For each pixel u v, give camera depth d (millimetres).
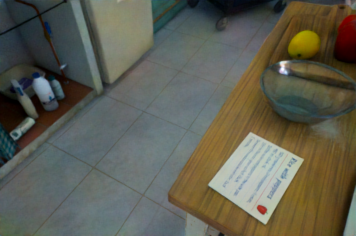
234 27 2517
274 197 461
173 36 2463
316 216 442
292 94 632
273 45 771
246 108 608
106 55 1801
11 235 1307
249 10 2717
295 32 772
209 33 2470
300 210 448
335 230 428
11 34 1897
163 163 1531
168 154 1572
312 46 638
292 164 503
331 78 637
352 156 515
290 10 898
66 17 1551
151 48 2345
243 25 2532
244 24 2543
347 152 521
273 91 642
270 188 472
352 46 622
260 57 736
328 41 733
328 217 441
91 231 1295
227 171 497
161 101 1883
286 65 674
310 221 437
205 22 2607
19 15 1790
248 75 687
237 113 598
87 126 1748
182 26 2576
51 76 1723
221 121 584
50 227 1320
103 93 1964
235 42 2349
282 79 670
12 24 1880
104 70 1886
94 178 1485
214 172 499
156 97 1916
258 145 534
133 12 1893
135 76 2087
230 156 521
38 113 1746
